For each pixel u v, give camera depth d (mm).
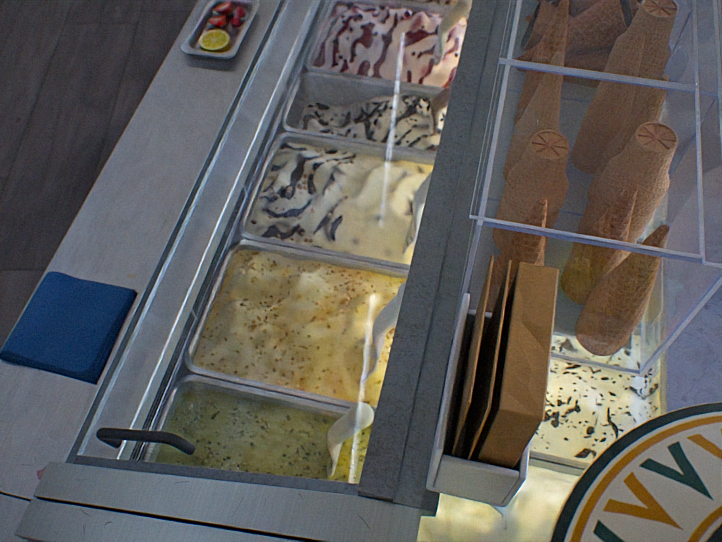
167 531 694
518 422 446
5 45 2716
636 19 679
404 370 664
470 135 840
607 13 772
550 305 476
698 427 404
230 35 1311
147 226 1074
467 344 626
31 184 2332
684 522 361
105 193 1112
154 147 1163
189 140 1170
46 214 2263
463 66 889
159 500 723
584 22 792
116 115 2499
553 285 484
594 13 783
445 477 555
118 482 766
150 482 743
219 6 1338
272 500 656
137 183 1121
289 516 638
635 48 645
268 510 652
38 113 2512
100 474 787
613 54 718
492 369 453
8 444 891
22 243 2202
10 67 2647
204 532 672
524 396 441
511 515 885
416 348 676
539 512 881
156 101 1221
